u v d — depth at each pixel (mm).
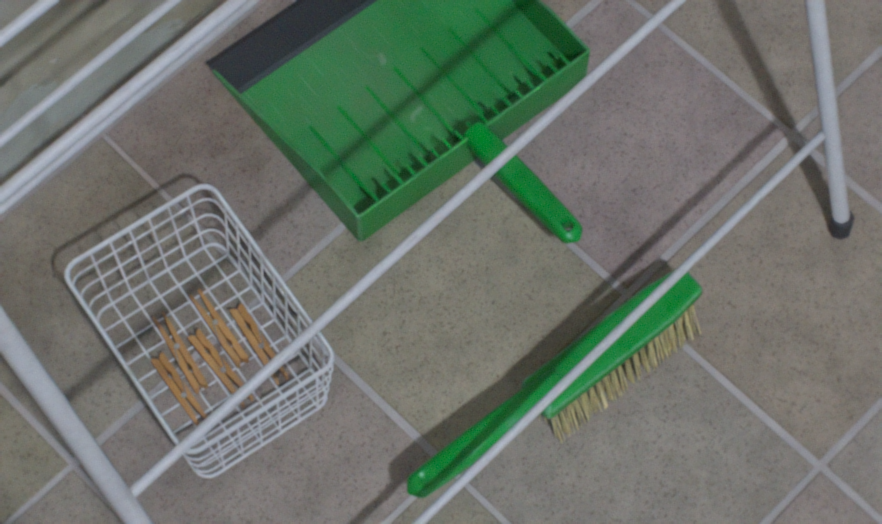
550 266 1566
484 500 1487
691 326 1532
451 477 1423
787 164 1465
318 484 1491
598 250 1572
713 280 1561
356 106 1622
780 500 1486
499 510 1483
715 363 1531
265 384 1525
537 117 1622
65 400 1037
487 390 1522
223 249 1570
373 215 1547
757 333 1542
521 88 1629
